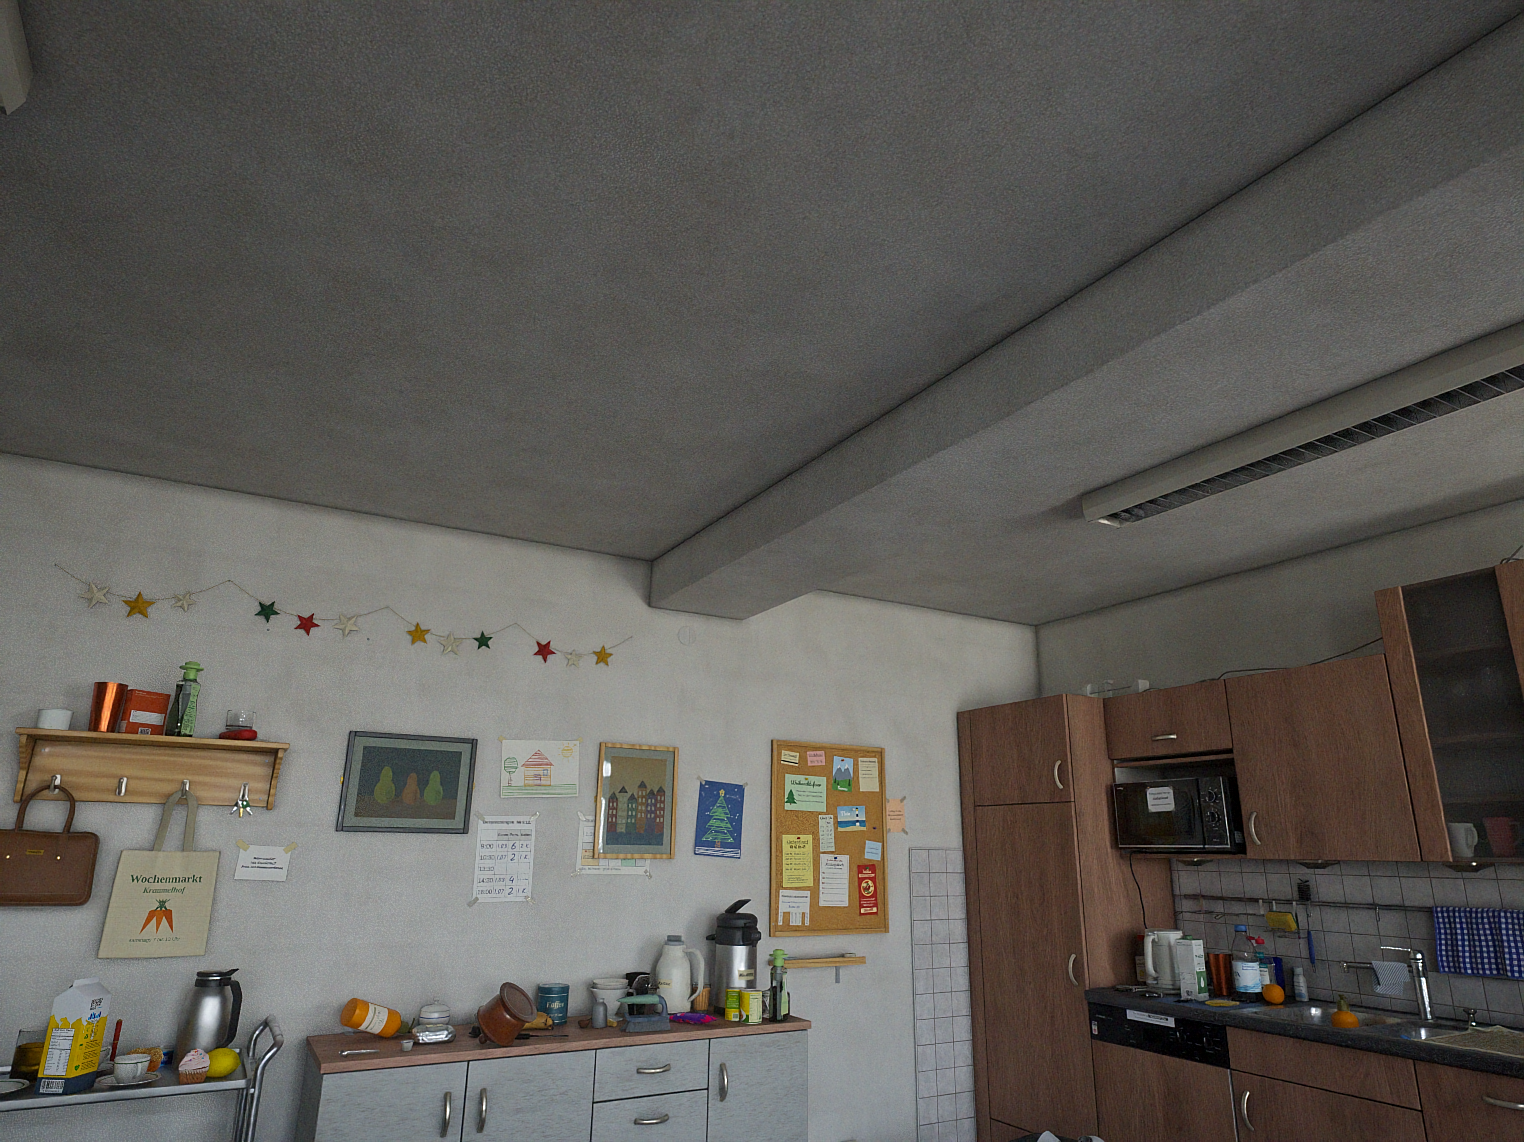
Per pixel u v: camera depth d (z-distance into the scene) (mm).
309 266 1995
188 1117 2795
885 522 2902
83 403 2633
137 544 3094
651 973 3582
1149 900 4011
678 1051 3100
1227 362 1936
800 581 3549
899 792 4358
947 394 2396
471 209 1810
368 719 3310
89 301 2135
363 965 3116
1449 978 3151
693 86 1512
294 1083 2944
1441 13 1364
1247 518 3408
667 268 1986
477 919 3325
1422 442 2768
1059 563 3964
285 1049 2954
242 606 3202
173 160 1691
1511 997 2997
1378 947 3354
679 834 3776
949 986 4222
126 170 1717
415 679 3422
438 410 2647
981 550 3807
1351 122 1558
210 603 3157
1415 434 2716
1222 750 3679
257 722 3139
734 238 1886
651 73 1487
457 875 3328
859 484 2689
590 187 1746
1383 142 1505
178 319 2204
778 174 1706
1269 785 3450
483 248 1928
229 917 2967
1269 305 1734
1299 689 3408
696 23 1396
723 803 3903
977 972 4245
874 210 1798
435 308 2145
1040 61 1455
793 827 4026
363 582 3416
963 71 1476
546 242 1906
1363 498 3204
